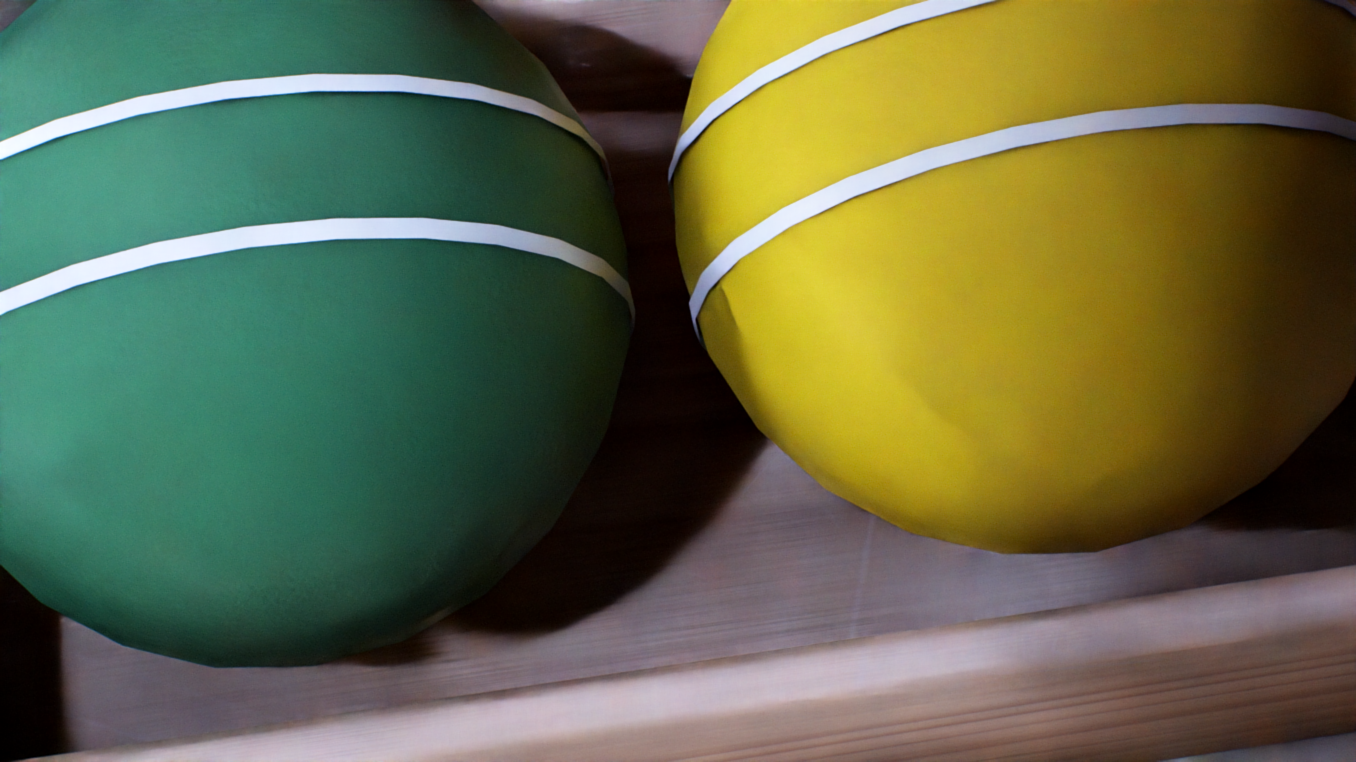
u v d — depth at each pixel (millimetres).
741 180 469
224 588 456
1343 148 464
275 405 443
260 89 447
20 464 453
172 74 449
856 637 521
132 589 459
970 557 525
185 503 448
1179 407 461
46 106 452
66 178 446
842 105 458
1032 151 449
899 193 454
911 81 454
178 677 516
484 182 453
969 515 476
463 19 469
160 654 480
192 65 449
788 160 462
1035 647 468
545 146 464
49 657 516
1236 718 507
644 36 548
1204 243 453
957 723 485
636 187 541
